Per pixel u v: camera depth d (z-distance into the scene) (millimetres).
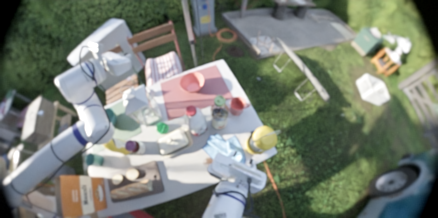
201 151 641
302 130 1393
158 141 601
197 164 616
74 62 896
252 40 1993
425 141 1135
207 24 1943
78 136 304
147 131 681
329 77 1732
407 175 594
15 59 796
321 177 1140
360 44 2009
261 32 2118
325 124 1416
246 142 629
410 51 1210
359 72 1841
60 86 255
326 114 1471
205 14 1761
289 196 1116
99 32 1082
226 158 442
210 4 1631
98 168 587
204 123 553
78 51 971
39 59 1200
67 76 272
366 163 1157
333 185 1117
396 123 1381
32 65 1138
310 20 2507
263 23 2263
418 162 535
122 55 470
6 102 852
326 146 1305
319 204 1050
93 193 453
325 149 1291
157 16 2024
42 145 872
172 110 727
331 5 2776
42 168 207
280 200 1086
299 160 1259
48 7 805
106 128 356
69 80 276
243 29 2142
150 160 619
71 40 1419
